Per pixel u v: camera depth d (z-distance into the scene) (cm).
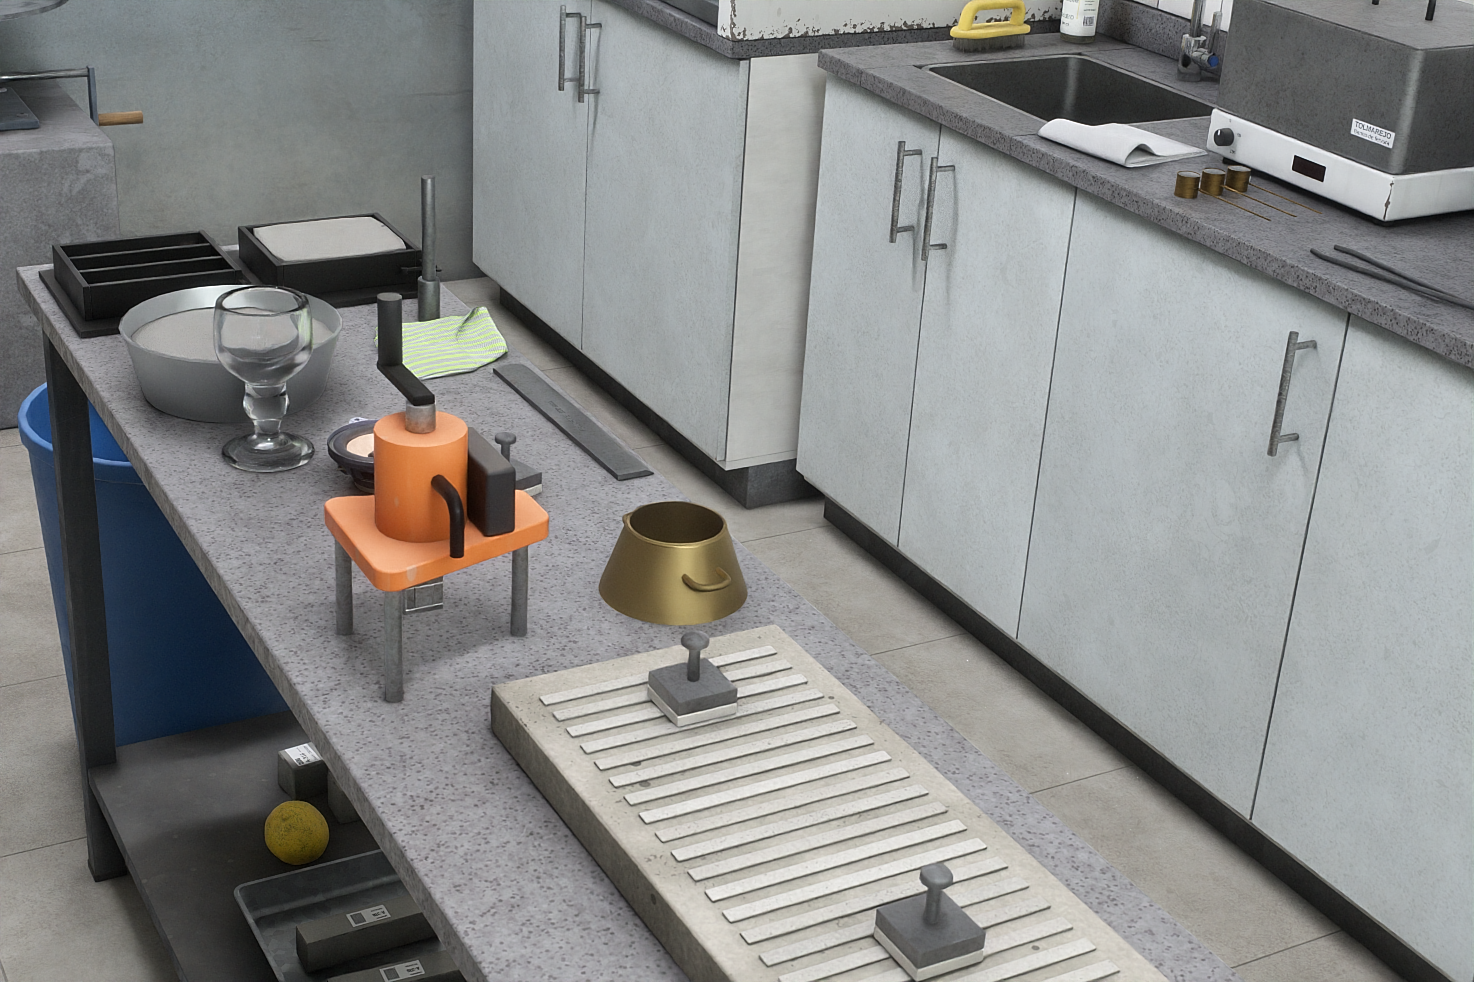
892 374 348.2
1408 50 263.8
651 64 382.1
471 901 138.1
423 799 148.6
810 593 362.7
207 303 220.4
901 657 344.0
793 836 140.2
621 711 153.5
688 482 401.6
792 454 392.3
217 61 448.8
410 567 155.8
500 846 143.9
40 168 387.6
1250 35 288.1
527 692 155.2
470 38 475.2
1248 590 278.1
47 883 275.1
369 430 197.2
